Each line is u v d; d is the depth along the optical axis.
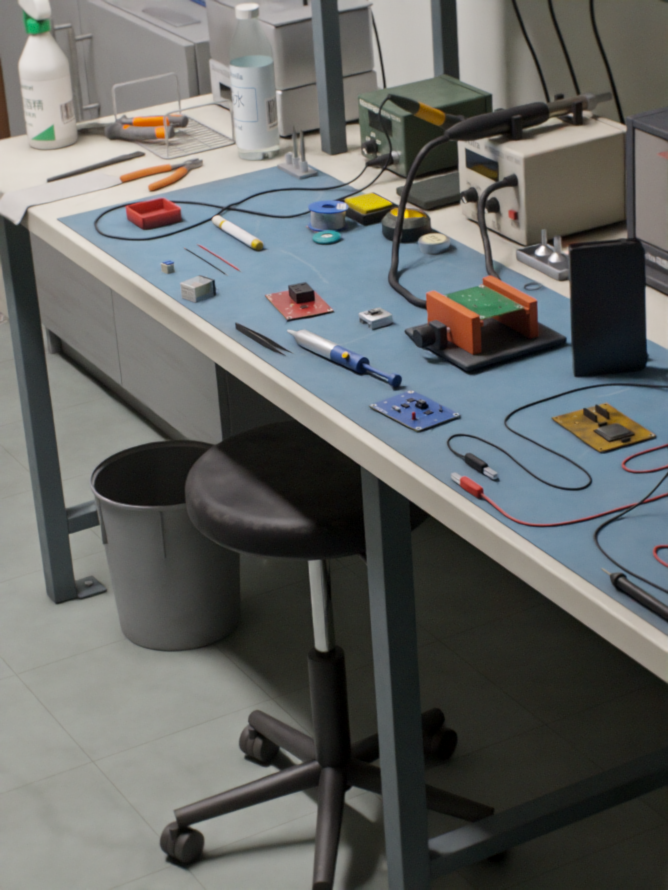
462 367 2.587
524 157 2.877
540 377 2.564
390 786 2.756
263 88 3.289
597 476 2.331
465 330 2.602
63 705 3.482
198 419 4.061
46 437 3.648
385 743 2.735
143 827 3.175
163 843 3.087
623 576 2.112
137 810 3.214
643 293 2.518
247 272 2.923
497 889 2.994
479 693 3.435
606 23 3.152
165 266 2.934
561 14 3.244
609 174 2.953
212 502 2.833
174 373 4.104
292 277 2.896
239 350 2.697
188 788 3.255
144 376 4.242
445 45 3.367
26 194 3.258
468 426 2.460
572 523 2.241
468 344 2.605
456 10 3.355
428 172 3.241
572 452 2.385
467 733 3.338
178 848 3.068
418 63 3.642
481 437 2.433
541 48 3.314
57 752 3.363
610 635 2.096
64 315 4.546
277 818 3.174
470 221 3.046
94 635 3.670
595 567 2.158
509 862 3.046
